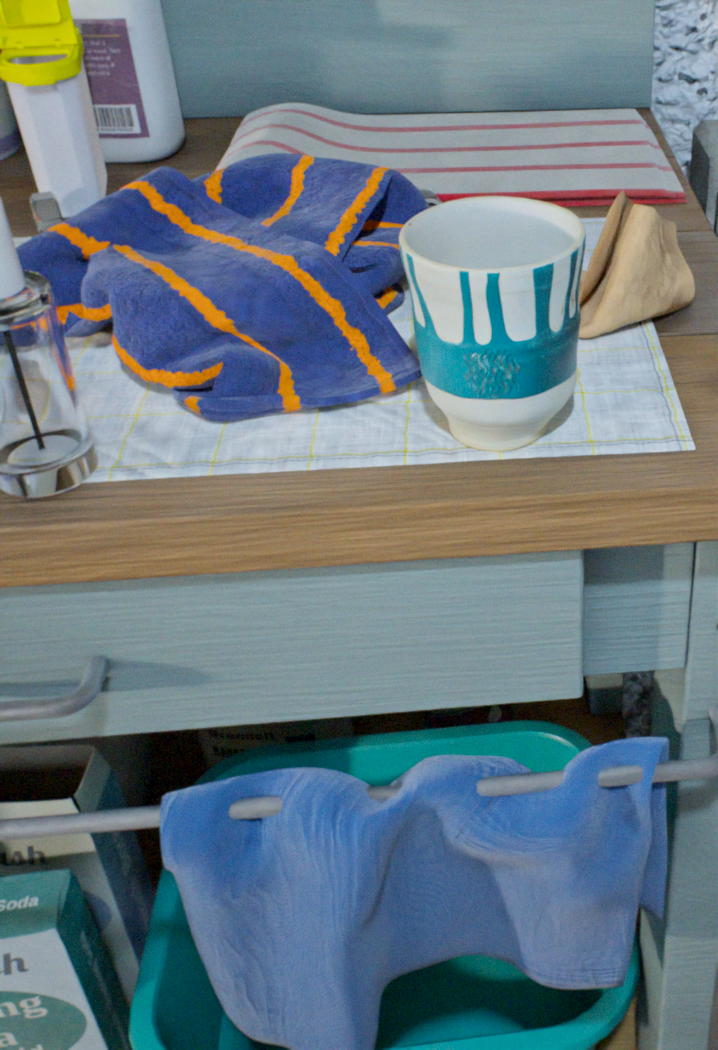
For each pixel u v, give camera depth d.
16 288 0.438
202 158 0.836
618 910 0.610
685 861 0.676
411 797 0.544
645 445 0.514
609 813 0.580
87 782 0.830
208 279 0.544
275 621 0.510
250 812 0.545
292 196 0.635
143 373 0.535
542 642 0.537
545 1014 0.943
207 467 0.495
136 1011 0.806
